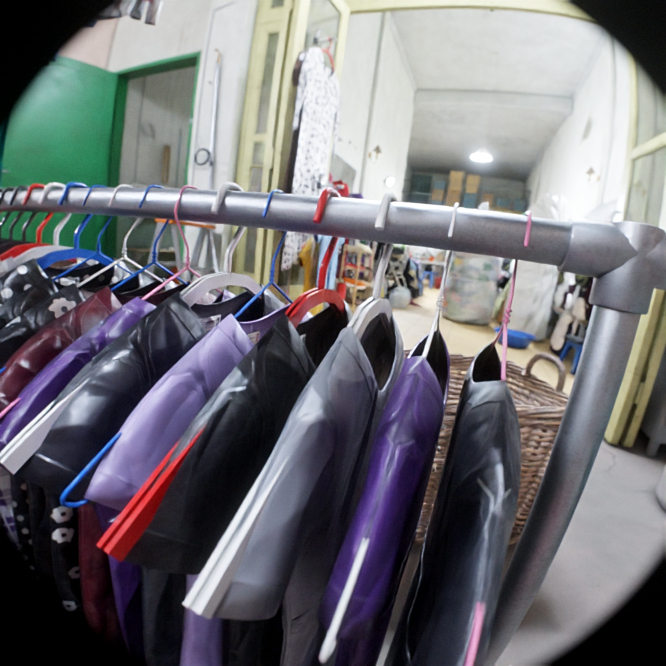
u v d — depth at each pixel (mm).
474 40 5553
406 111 7540
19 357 248
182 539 164
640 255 198
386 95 6029
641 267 199
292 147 1729
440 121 9617
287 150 1845
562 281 4115
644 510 1002
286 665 237
